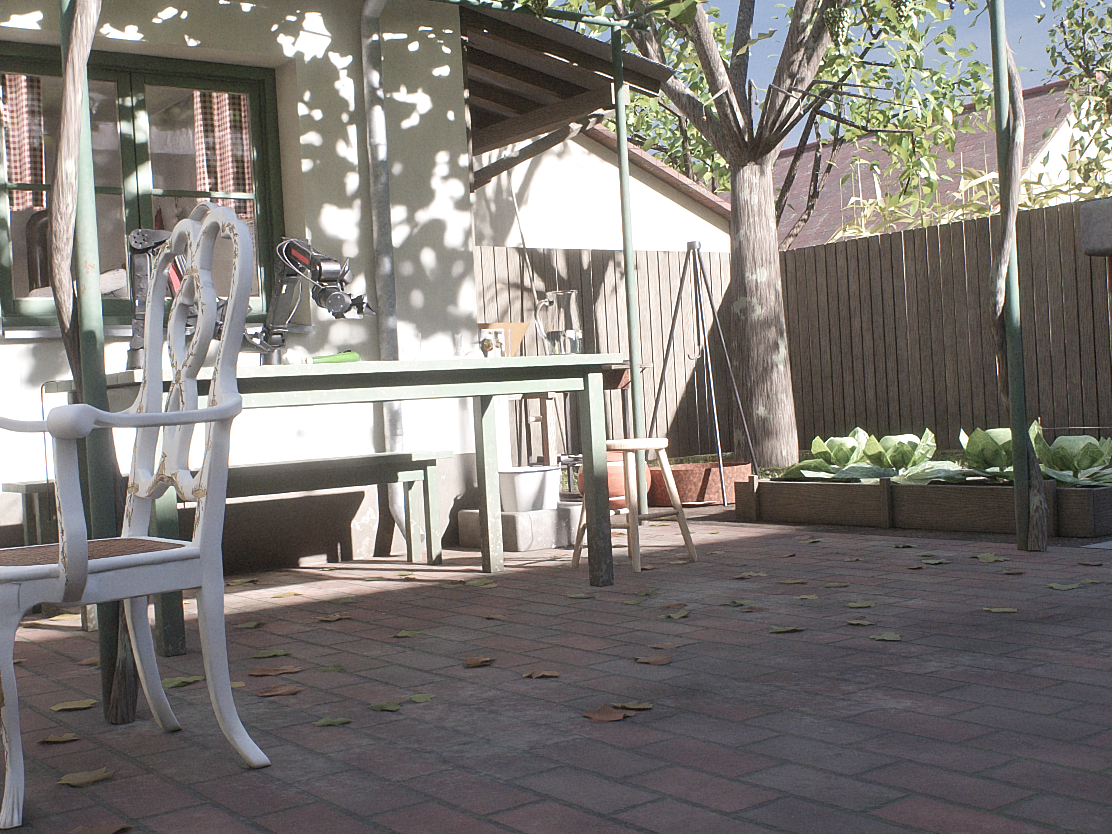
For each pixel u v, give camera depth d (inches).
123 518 114.21
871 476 239.36
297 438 216.76
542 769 89.83
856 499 229.61
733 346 416.14
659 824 77.00
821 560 187.55
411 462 207.22
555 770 89.41
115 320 207.56
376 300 225.59
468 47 257.36
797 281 470.16
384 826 79.54
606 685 114.71
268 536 213.55
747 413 410.52
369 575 199.85
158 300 106.63
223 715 93.66
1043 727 93.17
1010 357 185.83
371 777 90.27
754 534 225.48
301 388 150.81
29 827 83.40
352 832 78.75
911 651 121.63
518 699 111.27
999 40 184.65
